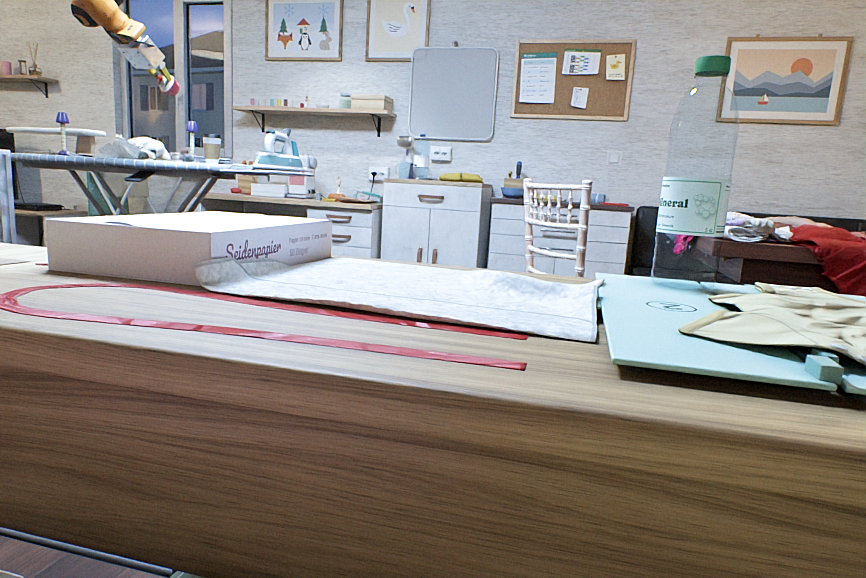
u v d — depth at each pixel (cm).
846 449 25.5
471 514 32.7
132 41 191.9
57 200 458.8
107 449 38.6
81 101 438.4
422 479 33.2
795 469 26.0
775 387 33.2
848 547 28.0
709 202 57.9
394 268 69.6
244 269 56.2
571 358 36.7
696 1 327.0
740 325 41.1
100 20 185.9
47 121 449.0
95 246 54.9
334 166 396.6
